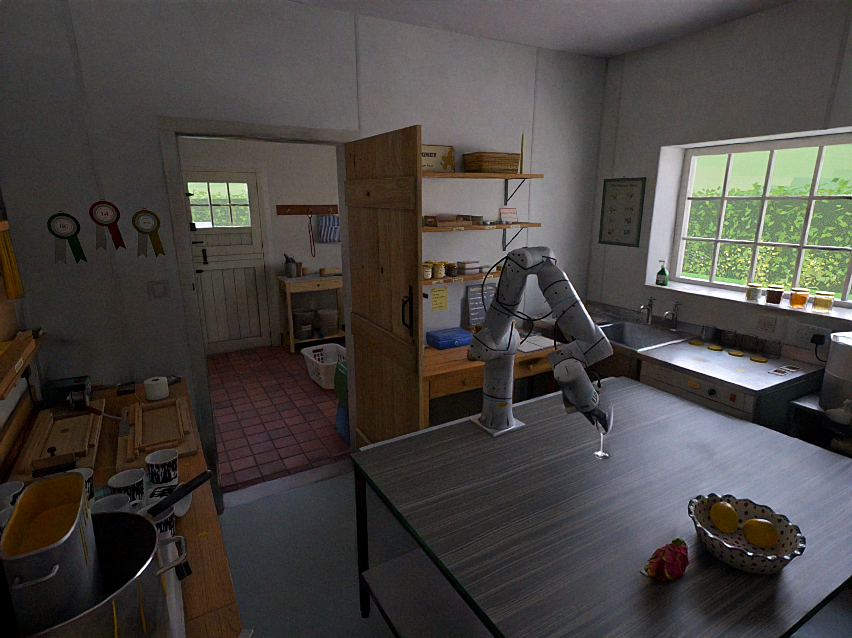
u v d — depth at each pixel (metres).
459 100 2.908
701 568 1.330
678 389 2.569
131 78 2.124
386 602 1.854
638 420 2.177
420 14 2.527
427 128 2.845
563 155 3.391
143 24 2.107
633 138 3.288
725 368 2.482
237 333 5.485
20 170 2.015
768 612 1.199
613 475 1.755
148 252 2.289
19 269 2.079
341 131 2.598
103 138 2.120
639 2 2.407
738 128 2.725
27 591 0.630
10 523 0.683
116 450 1.636
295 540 2.517
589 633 1.135
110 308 2.264
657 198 3.216
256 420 3.845
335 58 2.513
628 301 3.480
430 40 2.741
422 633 1.726
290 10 2.367
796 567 1.340
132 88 2.133
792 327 2.618
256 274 5.433
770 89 2.575
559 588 1.259
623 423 2.148
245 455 3.333
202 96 2.263
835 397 2.191
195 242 5.058
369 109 2.654
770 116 2.588
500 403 2.048
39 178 2.048
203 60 2.236
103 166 2.140
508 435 2.042
